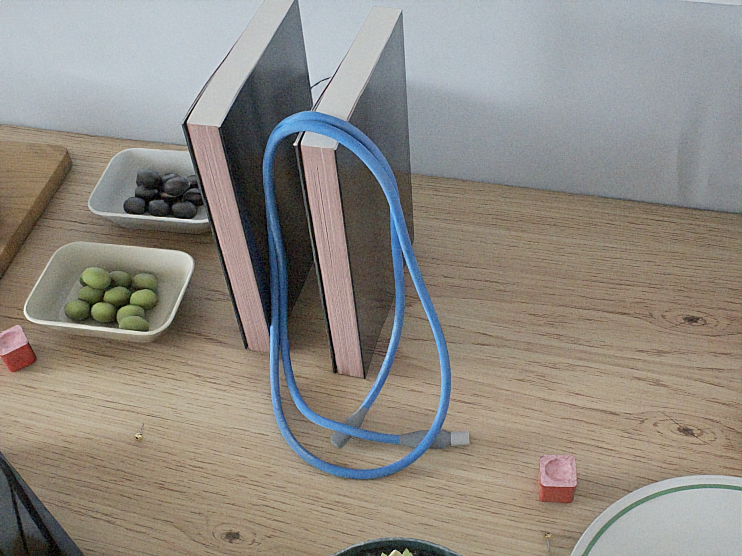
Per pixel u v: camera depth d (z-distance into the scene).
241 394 0.641
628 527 0.533
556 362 0.639
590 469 0.580
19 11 0.770
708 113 0.666
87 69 0.800
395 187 0.510
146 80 0.791
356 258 0.565
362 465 0.595
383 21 0.567
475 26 0.664
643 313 0.662
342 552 0.446
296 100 0.626
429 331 0.666
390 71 0.571
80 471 0.608
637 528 0.533
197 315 0.693
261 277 0.610
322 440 0.610
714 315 0.656
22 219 0.756
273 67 0.574
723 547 0.530
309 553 0.556
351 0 0.676
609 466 0.581
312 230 0.543
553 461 0.560
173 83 0.785
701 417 0.600
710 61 0.634
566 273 0.694
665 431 0.595
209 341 0.675
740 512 0.534
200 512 0.580
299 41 0.614
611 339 0.649
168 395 0.645
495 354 0.647
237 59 0.551
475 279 0.697
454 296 0.687
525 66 0.678
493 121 0.724
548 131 0.717
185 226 0.732
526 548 0.548
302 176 0.510
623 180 0.733
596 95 0.680
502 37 0.665
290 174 0.637
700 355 0.633
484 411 0.616
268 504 0.581
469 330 0.664
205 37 0.739
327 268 0.563
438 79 0.708
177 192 0.745
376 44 0.550
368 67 0.535
